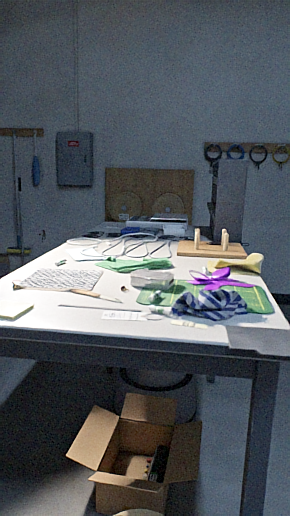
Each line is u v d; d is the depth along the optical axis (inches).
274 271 141.37
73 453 54.55
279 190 135.26
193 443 57.31
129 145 138.85
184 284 40.04
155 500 52.33
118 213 135.70
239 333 28.11
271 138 132.08
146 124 136.56
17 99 140.72
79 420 74.52
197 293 37.21
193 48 129.46
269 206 136.83
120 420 65.01
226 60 128.89
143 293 36.79
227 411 78.47
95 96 136.88
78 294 36.44
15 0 133.74
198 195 139.30
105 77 135.10
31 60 137.21
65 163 138.78
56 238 149.85
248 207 137.86
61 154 138.29
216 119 133.15
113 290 37.91
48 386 85.80
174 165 138.22
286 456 66.41
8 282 39.63
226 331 28.45
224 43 127.90
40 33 134.92
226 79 130.10
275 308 34.04
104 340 28.10
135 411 65.60
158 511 52.60
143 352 29.65
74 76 136.41
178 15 127.98
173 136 136.20
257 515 30.87
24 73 138.47
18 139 143.74
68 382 87.60
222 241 59.04
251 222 138.81
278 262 140.50
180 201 131.97
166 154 137.80
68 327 28.87
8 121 142.83
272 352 25.26
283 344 26.49
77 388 85.31
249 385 88.24
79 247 57.95
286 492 58.92
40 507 55.28
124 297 35.93
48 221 148.84
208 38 128.23
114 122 137.87
